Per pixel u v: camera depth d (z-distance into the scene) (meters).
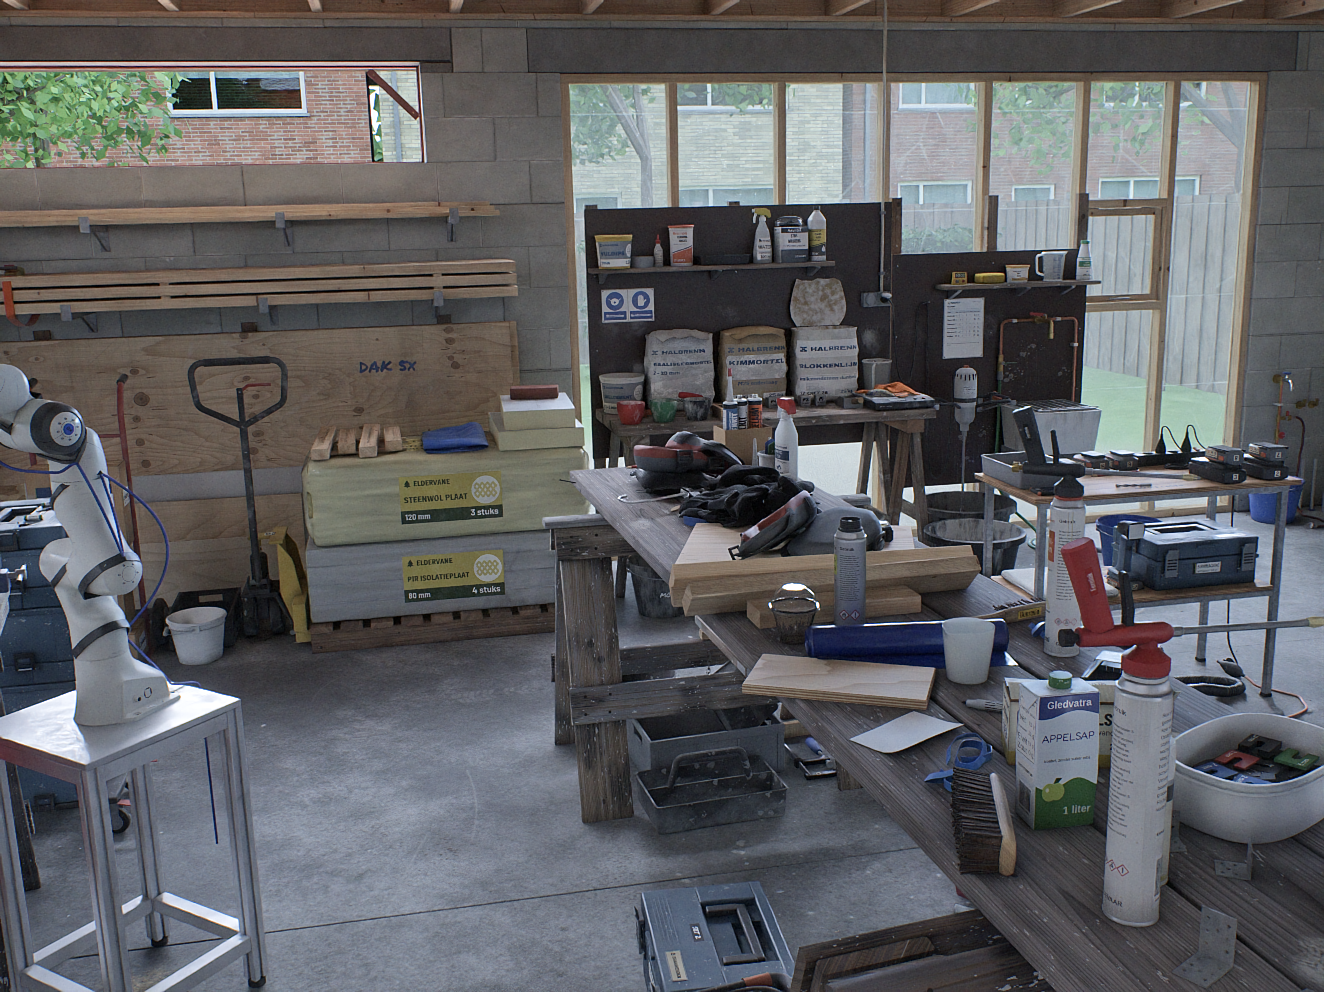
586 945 3.083
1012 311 6.584
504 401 5.548
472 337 5.995
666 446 4.037
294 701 4.707
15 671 3.512
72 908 3.309
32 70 5.677
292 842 3.633
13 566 3.453
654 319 6.203
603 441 6.278
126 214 5.516
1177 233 11.705
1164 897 1.562
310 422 5.890
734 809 3.665
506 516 5.303
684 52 6.043
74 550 2.612
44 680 3.533
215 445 5.817
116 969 2.597
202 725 2.732
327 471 5.107
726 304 6.262
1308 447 7.218
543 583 5.405
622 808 3.731
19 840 3.313
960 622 2.333
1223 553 4.426
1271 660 4.489
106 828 2.546
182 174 5.699
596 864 3.467
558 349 6.215
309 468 5.106
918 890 3.294
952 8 6.225
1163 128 6.728
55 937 3.176
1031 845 1.697
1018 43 6.373
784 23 6.112
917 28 6.250
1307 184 6.869
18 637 3.495
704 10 6.112
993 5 6.408
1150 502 7.103
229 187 5.751
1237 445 7.142
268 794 3.943
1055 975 1.442
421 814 3.785
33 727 2.682
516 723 4.450
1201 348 11.472
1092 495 4.178
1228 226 10.987
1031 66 6.412
